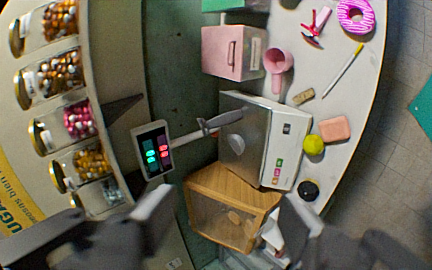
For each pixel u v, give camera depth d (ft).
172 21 1.675
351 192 3.948
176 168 2.723
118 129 1.840
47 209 1.381
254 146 1.893
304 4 1.175
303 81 1.539
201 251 4.821
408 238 2.386
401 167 2.629
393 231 2.864
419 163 2.187
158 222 0.216
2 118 0.708
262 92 1.982
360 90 1.132
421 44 1.435
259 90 2.005
